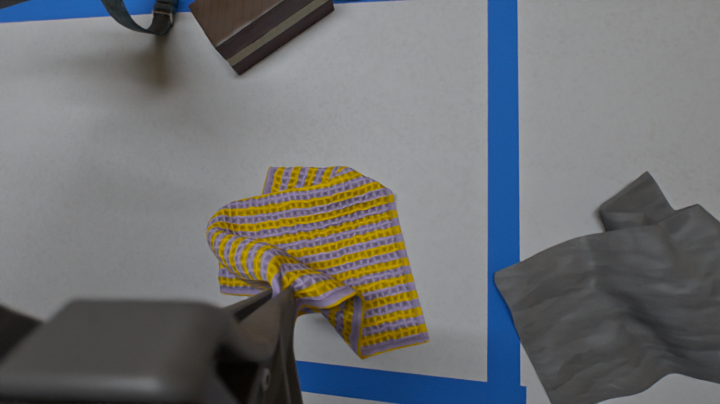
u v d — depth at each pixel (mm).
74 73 277
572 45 226
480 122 229
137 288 251
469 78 233
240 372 56
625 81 219
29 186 273
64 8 284
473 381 214
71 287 259
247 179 248
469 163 228
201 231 249
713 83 212
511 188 222
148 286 250
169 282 248
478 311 218
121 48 273
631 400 202
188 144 257
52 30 284
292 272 144
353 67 245
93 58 276
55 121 275
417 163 232
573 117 221
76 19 282
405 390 219
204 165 254
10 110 282
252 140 250
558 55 226
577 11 227
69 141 272
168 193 255
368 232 230
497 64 231
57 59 281
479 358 215
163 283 249
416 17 242
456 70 235
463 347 217
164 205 255
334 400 225
